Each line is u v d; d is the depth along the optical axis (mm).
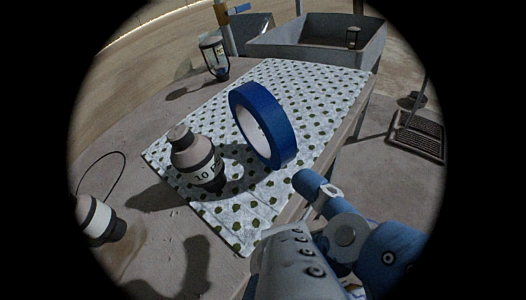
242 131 256
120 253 211
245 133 253
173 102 472
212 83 494
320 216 1021
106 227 196
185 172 187
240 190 236
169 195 262
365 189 1082
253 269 65
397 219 915
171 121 405
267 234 61
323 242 51
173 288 174
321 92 343
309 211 338
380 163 1173
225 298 160
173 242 211
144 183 291
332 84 355
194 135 192
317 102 324
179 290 172
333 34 939
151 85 530
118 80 447
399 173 1090
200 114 388
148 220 240
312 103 326
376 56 659
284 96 360
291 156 191
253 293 57
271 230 62
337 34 925
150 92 537
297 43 982
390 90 1672
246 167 260
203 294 166
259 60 534
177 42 532
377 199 1021
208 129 344
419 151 1123
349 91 329
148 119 443
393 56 2157
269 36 789
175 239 213
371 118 1469
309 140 268
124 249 214
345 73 375
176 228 223
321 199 104
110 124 478
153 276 186
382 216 950
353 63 485
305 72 413
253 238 192
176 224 227
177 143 169
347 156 1275
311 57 560
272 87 397
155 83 537
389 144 1255
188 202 242
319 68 412
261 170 251
